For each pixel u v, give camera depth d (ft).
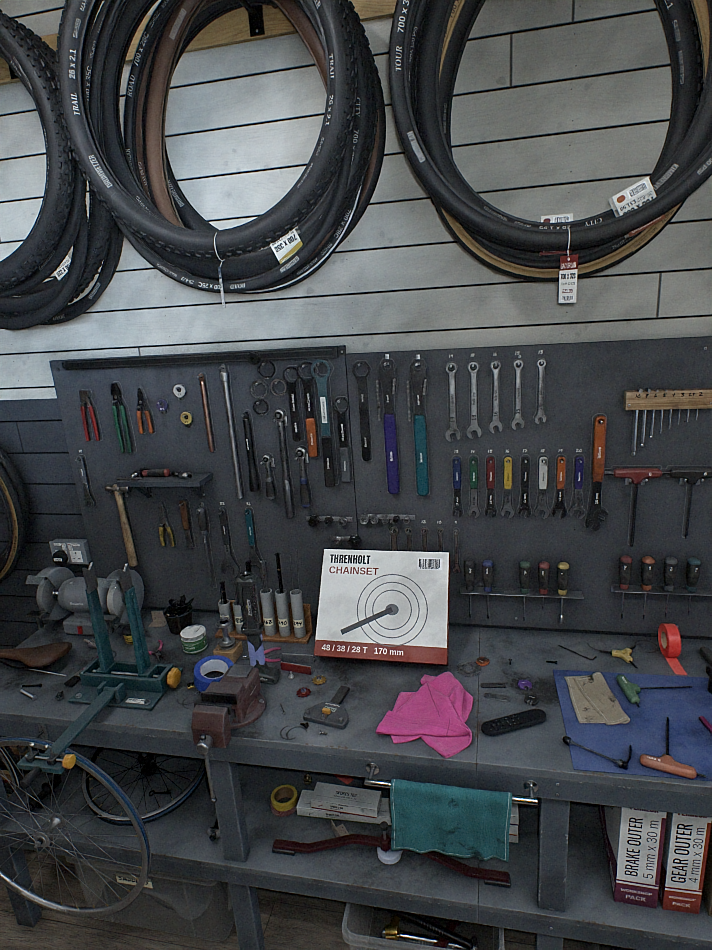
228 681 5.342
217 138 5.516
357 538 6.307
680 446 5.398
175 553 6.931
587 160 4.944
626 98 4.760
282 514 6.477
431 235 5.371
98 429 6.651
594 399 5.434
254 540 6.598
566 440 5.597
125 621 6.712
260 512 6.527
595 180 4.988
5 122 5.897
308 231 4.473
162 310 6.135
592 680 5.424
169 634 6.725
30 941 6.512
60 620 7.204
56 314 6.024
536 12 4.717
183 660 6.212
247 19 5.108
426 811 4.624
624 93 4.753
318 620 5.994
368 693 5.496
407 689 5.513
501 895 5.154
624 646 5.924
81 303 5.912
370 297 5.650
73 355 6.513
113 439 6.648
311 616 6.495
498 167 5.098
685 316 5.148
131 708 5.509
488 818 4.525
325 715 5.160
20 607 7.785
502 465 5.798
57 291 5.428
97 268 5.474
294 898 6.777
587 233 3.801
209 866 5.669
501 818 4.486
